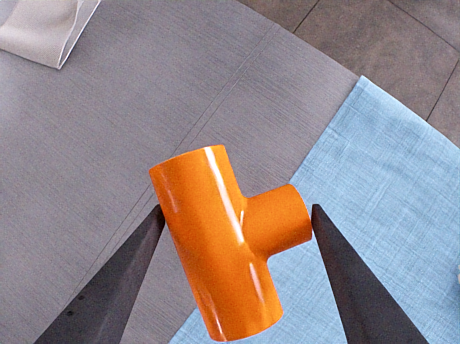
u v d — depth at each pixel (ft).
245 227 0.596
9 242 1.591
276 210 0.607
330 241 0.512
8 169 1.635
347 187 1.548
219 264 0.573
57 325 0.341
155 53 1.668
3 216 1.608
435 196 1.519
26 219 1.600
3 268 1.577
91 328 0.341
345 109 1.582
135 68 1.664
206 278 0.578
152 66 1.661
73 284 1.554
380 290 0.394
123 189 1.596
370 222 1.525
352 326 0.373
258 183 1.572
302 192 1.555
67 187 1.609
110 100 1.650
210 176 0.586
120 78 1.661
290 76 1.624
